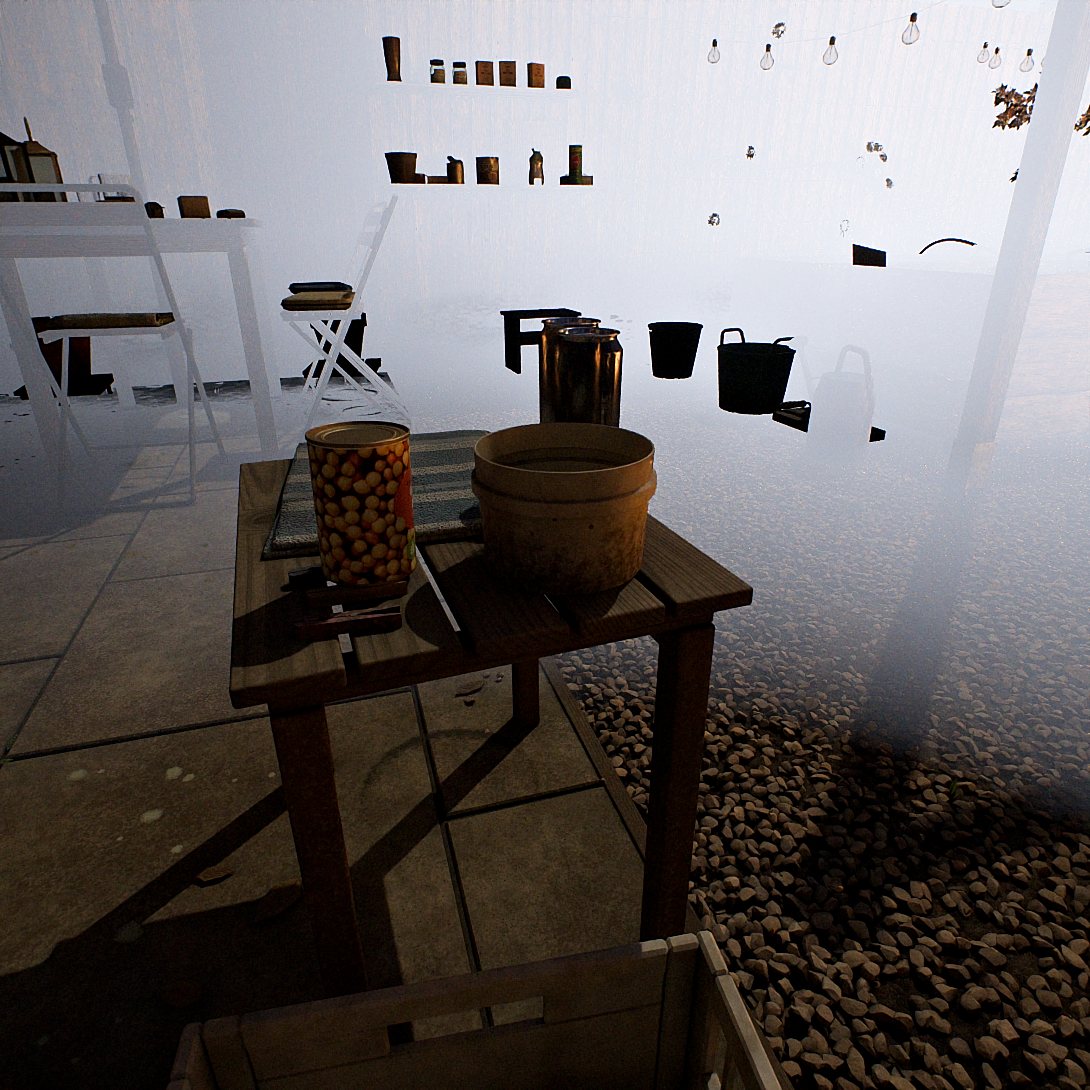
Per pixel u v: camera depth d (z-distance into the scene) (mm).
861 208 4320
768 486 2131
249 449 2534
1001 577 1574
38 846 903
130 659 1290
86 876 860
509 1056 526
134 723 1121
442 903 821
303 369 3766
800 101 3971
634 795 983
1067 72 1678
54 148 3125
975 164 4426
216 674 1245
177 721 1125
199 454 2480
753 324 3627
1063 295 2330
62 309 3357
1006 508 1956
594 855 883
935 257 3945
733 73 3807
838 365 2371
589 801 967
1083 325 2401
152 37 3073
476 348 3981
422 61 3393
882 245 4448
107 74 2306
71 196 3209
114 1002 720
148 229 1774
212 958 762
